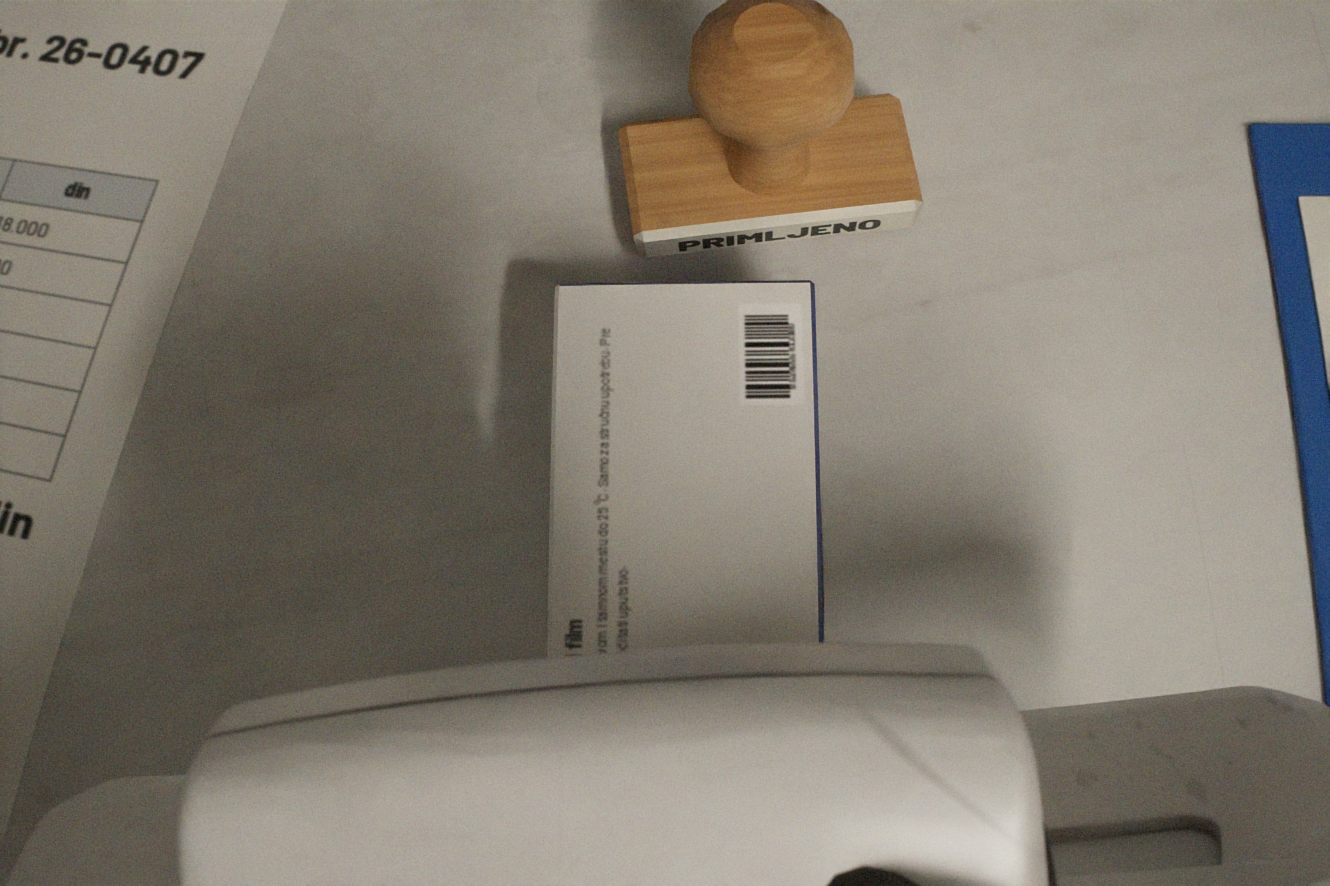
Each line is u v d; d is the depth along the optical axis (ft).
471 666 0.405
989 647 1.067
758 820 0.357
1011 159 1.164
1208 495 1.088
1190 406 1.106
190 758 1.071
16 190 1.197
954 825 0.358
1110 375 1.115
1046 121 1.171
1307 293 1.115
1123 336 1.123
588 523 0.969
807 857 0.357
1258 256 1.135
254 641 1.092
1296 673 1.051
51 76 1.224
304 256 1.169
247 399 1.141
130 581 1.108
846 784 0.358
